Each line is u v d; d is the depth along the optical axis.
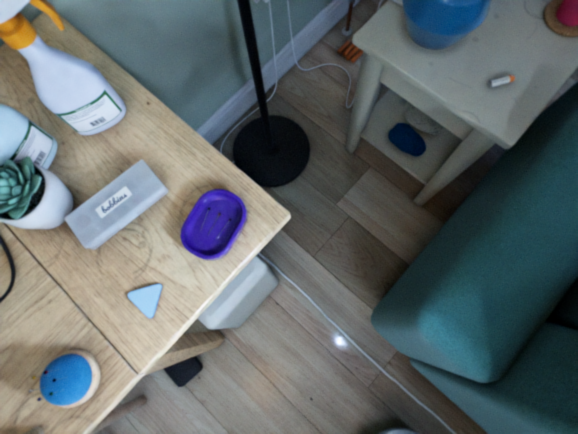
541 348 0.537
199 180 0.510
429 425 1.068
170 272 0.478
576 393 0.418
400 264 1.194
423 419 1.072
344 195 1.266
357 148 1.309
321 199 1.267
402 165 1.127
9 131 0.449
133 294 0.468
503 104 0.722
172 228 0.494
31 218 0.443
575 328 0.565
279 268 1.212
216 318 0.844
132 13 0.759
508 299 0.578
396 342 0.885
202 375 1.138
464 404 0.836
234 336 1.164
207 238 0.475
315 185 1.281
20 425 0.439
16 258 0.494
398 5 0.797
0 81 0.573
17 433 0.436
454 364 0.594
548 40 0.754
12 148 0.460
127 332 0.461
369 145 1.309
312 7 1.269
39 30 0.596
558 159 0.641
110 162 0.525
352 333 1.146
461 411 1.072
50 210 0.458
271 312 1.177
